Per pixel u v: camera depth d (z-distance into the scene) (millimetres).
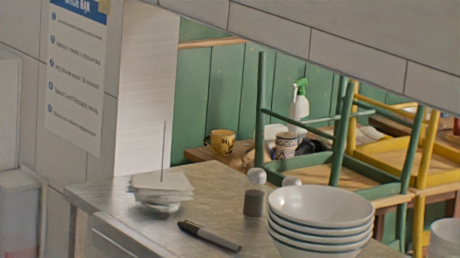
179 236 2096
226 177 2397
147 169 2397
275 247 2082
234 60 5330
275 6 1934
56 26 2462
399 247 4291
